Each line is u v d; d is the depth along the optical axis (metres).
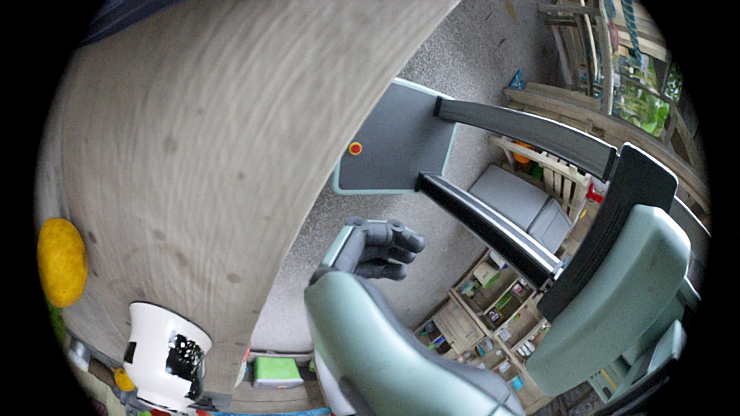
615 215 0.168
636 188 0.115
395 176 0.799
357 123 0.073
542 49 0.966
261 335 1.438
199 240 0.068
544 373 0.140
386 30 0.055
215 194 0.063
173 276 0.067
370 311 0.058
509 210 1.141
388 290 1.762
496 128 0.475
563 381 0.104
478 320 1.957
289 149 0.068
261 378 1.288
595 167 0.223
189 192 0.056
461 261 2.118
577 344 0.110
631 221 0.114
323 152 0.074
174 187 0.052
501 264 2.045
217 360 0.122
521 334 1.724
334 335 0.054
